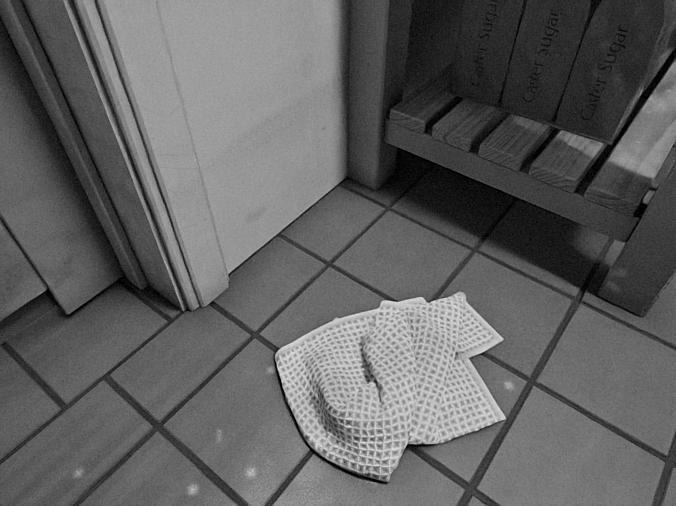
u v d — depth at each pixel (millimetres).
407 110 703
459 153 679
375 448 493
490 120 684
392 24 629
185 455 524
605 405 557
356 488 498
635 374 583
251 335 627
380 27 626
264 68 571
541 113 673
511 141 649
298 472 511
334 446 511
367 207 788
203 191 552
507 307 651
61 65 439
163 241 559
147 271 646
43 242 562
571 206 620
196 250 587
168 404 561
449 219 767
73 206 572
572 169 608
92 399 566
